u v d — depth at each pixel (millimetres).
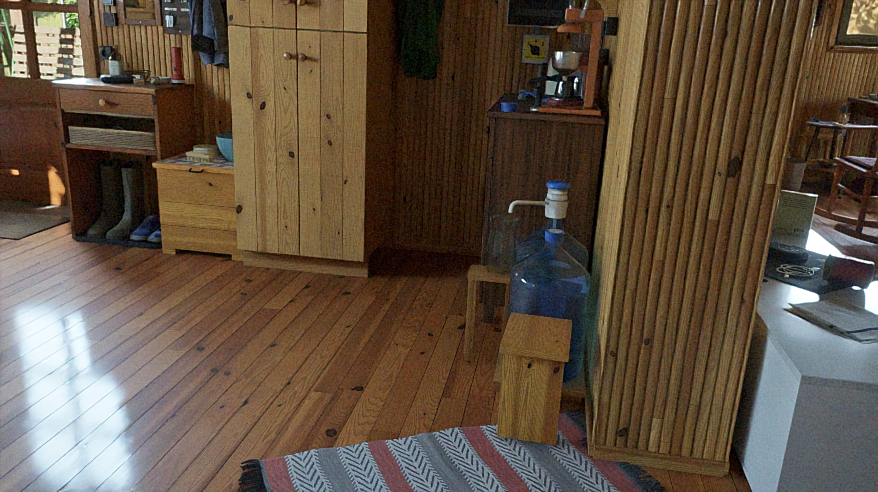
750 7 1624
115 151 3902
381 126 3333
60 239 3686
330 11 2951
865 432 1605
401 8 3315
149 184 3956
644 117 1730
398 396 2290
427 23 3284
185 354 2505
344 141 3101
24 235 3695
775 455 1712
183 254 3548
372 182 3263
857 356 1703
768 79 1661
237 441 2007
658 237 1808
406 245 3791
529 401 2032
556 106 2746
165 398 2213
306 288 3177
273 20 3002
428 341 2701
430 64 3350
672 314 1859
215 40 3545
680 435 1953
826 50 5904
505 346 1975
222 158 3586
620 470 1951
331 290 3167
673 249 1810
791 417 1628
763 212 1747
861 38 5871
